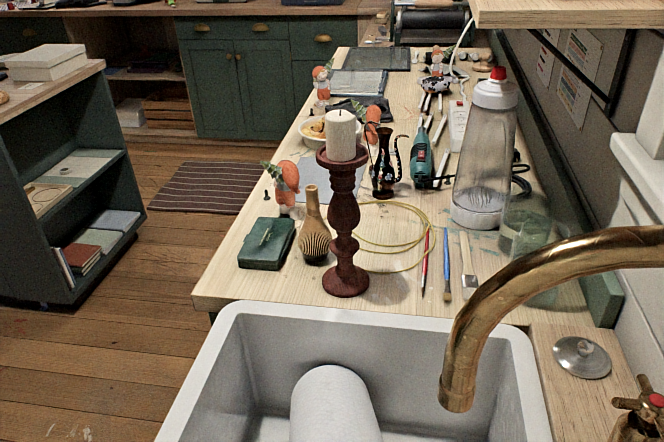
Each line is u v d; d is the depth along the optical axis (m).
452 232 0.888
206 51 2.990
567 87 0.946
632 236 0.251
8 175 1.644
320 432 0.572
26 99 1.669
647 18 0.547
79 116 2.201
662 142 0.548
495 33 1.811
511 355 0.659
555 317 0.704
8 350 1.898
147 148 3.413
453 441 0.797
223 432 0.707
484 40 2.150
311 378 0.731
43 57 1.830
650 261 0.250
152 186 2.952
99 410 1.656
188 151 3.345
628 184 0.625
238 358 0.753
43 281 1.917
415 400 0.779
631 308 0.622
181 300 2.097
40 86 1.783
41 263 1.860
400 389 0.771
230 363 0.721
